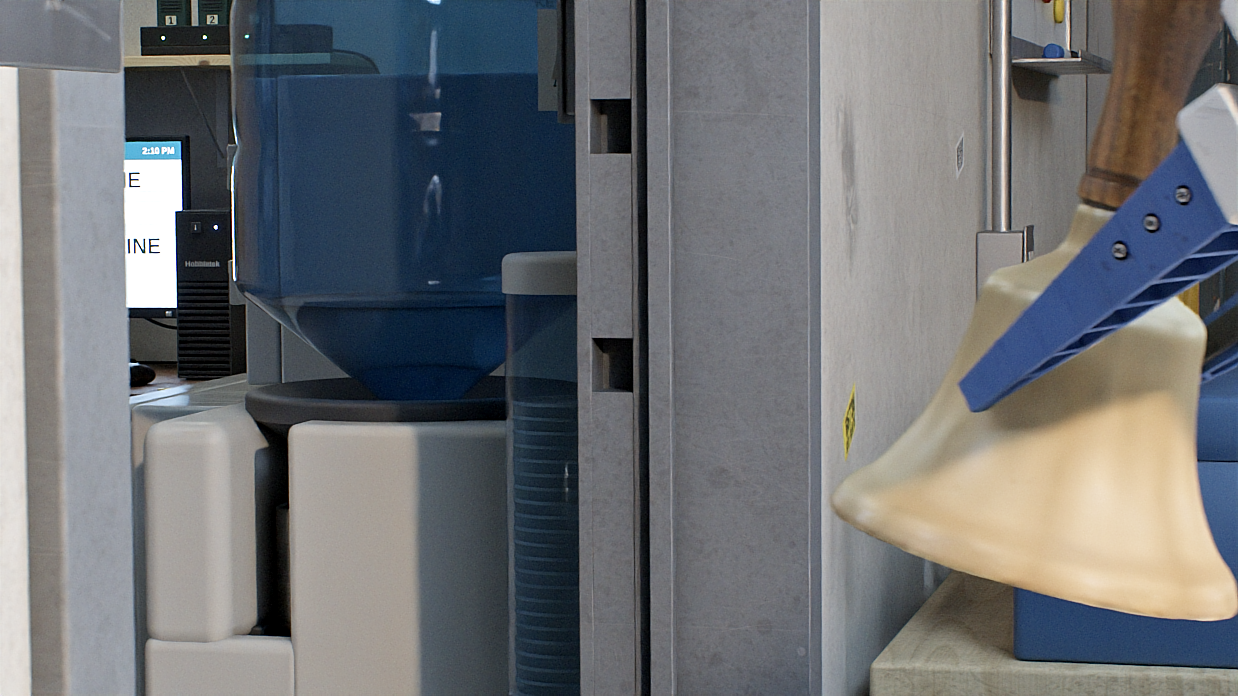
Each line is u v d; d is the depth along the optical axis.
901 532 0.560
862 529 0.568
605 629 1.762
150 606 2.072
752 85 1.718
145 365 5.465
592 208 1.745
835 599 1.885
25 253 0.701
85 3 0.623
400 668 2.029
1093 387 0.560
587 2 1.737
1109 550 0.553
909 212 2.205
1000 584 2.226
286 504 2.149
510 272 1.903
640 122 1.735
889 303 2.107
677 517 1.747
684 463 1.744
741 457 1.735
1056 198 3.417
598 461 1.756
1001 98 2.631
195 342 5.121
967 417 0.569
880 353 2.067
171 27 5.328
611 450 1.753
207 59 5.247
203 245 5.067
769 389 1.728
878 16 2.042
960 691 1.878
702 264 1.732
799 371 1.723
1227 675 1.840
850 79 1.924
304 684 2.047
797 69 1.711
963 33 2.523
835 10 1.863
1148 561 0.556
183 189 5.265
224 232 5.056
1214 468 1.849
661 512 1.737
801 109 1.712
